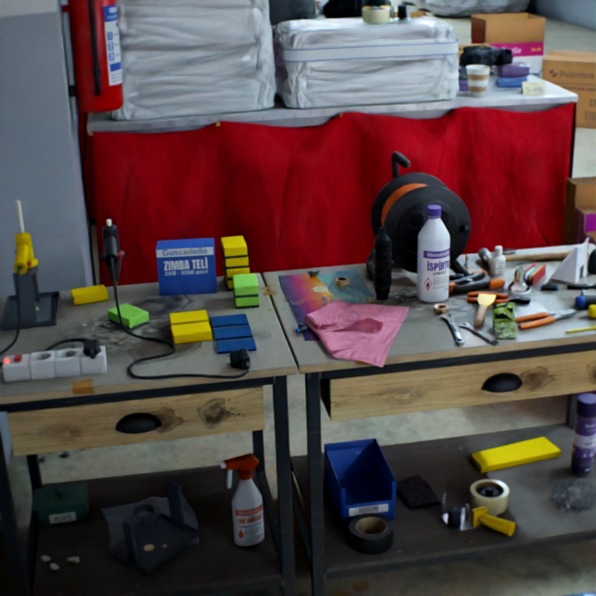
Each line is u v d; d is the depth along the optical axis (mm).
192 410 2280
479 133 3769
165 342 2388
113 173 3589
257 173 3659
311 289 2670
